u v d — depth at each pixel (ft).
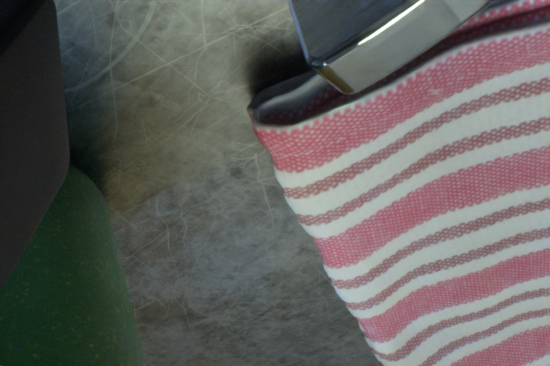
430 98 0.642
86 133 0.772
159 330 1.093
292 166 0.694
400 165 0.728
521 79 0.648
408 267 0.886
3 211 0.317
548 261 0.889
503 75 0.638
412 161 0.732
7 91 0.298
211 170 0.816
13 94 0.304
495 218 0.822
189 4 0.644
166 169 0.815
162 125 0.762
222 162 0.805
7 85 0.297
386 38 0.439
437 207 0.807
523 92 0.663
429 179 0.765
